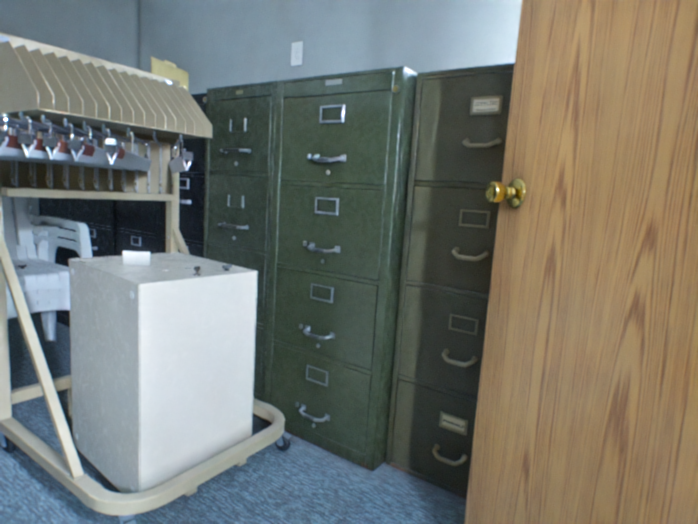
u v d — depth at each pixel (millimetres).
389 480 1536
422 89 1427
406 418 1556
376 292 1501
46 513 1288
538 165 912
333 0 2409
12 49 1337
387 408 1594
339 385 1621
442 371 1466
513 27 1915
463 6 2026
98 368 1373
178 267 1449
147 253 1443
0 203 1452
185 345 1304
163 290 1229
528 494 918
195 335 1325
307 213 1639
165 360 1263
